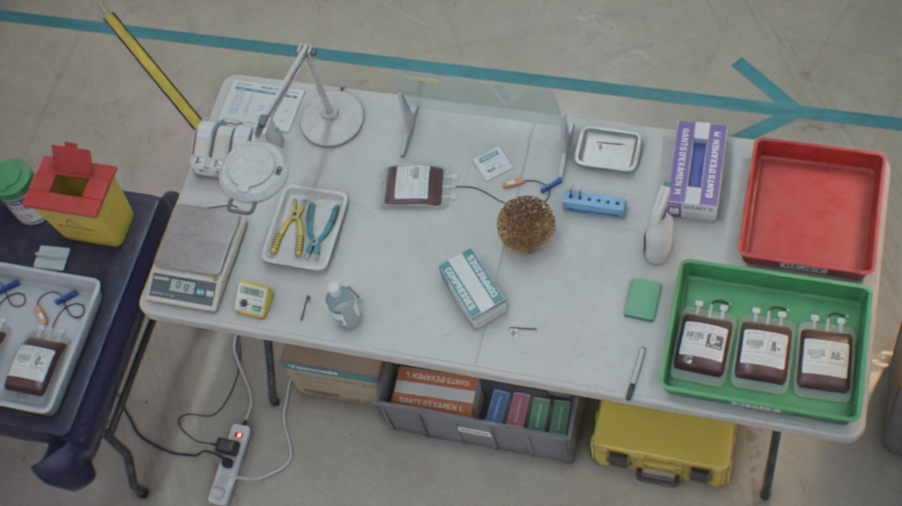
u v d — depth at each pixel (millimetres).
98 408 3236
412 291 3205
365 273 3249
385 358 3151
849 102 4140
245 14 4679
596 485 3659
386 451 3798
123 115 4538
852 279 3052
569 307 3123
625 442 3541
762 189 3196
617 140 3325
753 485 3595
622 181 3269
